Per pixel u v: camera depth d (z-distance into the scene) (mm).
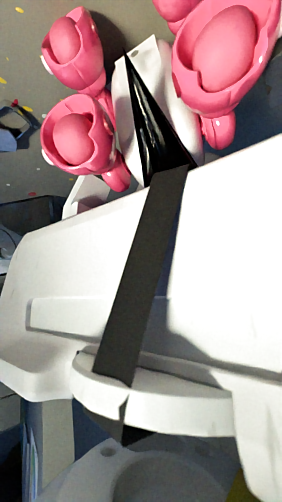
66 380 77
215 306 54
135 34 116
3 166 181
